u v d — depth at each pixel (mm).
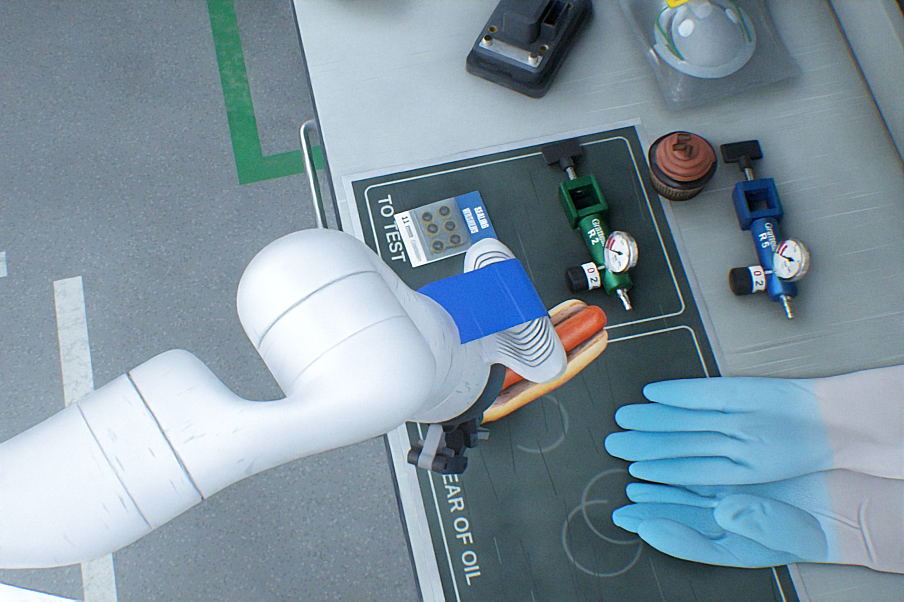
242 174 2445
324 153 1391
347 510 2145
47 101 2554
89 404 615
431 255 1323
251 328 640
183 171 2459
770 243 1274
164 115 2518
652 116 1378
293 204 2409
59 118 2534
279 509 2155
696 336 1264
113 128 2514
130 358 2297
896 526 1161
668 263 1301
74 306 2350
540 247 1320
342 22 1464
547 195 1346
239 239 2385
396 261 1326
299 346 620
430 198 1355
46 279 2379
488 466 1223
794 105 1371
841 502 1172
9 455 605
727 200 1327
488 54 1385
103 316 2337
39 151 2504
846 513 1168
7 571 2144
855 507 1170
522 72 1380
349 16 1467
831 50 1397
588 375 1255
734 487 1186
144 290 2354
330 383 608
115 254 2391
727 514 1166
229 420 605
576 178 1322
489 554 1187
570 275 1276
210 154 2471
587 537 1187
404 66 1431
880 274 1279
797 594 1150
